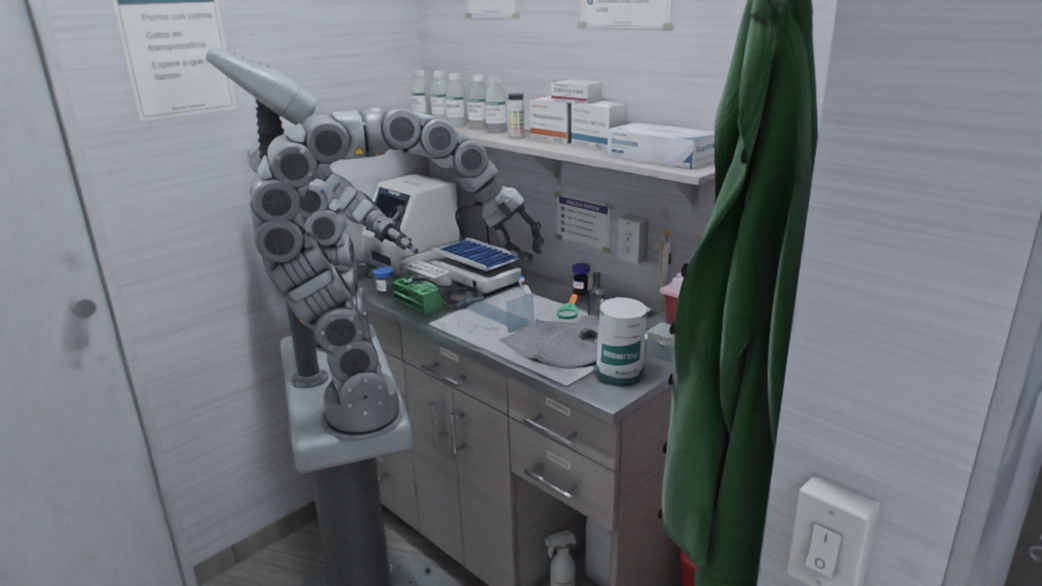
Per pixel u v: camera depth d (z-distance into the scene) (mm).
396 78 2362
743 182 791
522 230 2309
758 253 814
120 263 1902
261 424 2336
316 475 1836
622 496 1665
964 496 668
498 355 1794
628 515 1710
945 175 601
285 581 2327
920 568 720
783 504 813
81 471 1990
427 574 2273
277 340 2298
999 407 624
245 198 2100
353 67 2240
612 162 1735
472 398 1924
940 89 585
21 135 1693
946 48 574
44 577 1993
